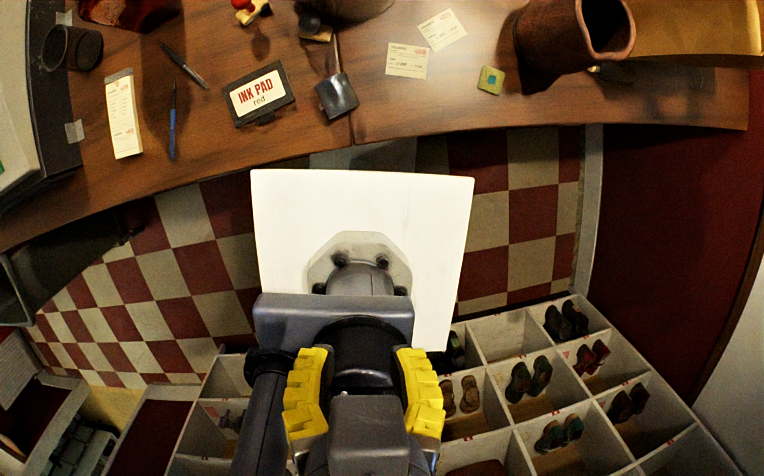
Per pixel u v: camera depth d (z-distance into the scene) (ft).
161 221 4.431
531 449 3.659
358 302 1.107
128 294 4.850
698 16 0.729
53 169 1.053
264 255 1.570
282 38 1.287
